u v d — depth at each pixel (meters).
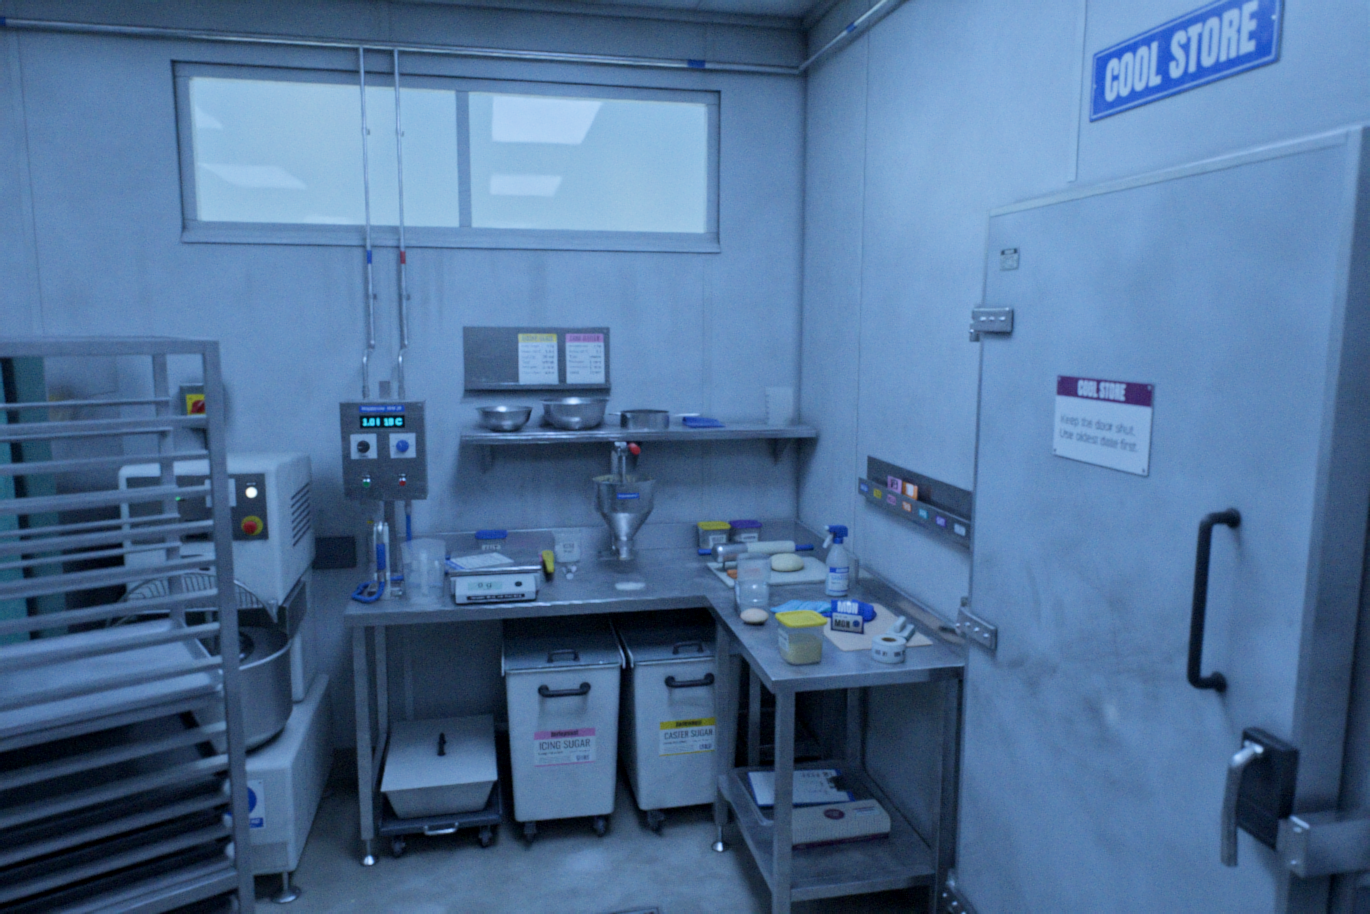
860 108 3.271
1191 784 1.654
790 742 2.519
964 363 2.599
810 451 3.864
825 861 2.721
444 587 3.344
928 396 2.816
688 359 3.866
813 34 3.715
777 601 3.127
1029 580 2.140
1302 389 1.410
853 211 3.354
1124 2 1.920
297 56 3.423
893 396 3.059
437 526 3.750
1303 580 1.416
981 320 2.279
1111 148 1.970
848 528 3.472
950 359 2.677
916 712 2.946
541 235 3.710
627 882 3.092
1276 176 1.447
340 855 3.240
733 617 2.955
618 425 3.793
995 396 2.266
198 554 2.784
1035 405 2.101
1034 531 2.116
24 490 2.824
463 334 3.668
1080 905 1.980
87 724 1.558
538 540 3.823
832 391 3.601
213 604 2.929
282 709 3.010
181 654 1.882
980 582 2.356
